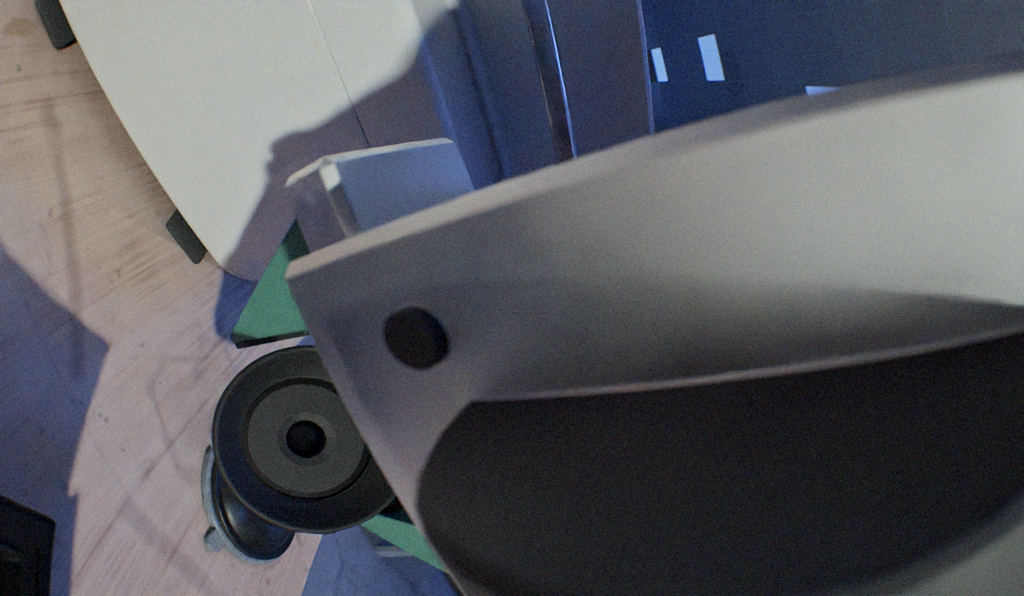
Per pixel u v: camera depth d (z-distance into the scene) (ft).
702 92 20.038
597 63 0.591
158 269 0.580
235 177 0.558
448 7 0.524
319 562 5.270
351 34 0.424
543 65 0.503
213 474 0.570
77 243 0.440
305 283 0.178
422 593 7.878
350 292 0.168
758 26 12.965
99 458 0.408
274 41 0.426
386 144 0.523
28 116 0.359
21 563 0.170
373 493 0.365
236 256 0.659
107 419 0.438
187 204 0.591
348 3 0.399
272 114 0.492
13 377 0.323
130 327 0.510
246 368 0.324
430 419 0.170
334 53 0.440
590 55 0.583
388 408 0.179
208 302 0.679
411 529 0.343
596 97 0.629
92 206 0.468
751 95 15.372
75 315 0.424
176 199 0.584
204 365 0.640
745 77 15.322
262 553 0.601
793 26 11.018
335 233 0.245
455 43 0.547
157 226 0.588
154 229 0.581
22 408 0.325
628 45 0.568
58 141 0.409
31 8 0.325
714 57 17.298
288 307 0.316
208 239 0.639
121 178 0.521
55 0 0.350
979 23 4.912
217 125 0.500
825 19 9.457
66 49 0.401
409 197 0.269
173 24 0.398
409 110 0.491
